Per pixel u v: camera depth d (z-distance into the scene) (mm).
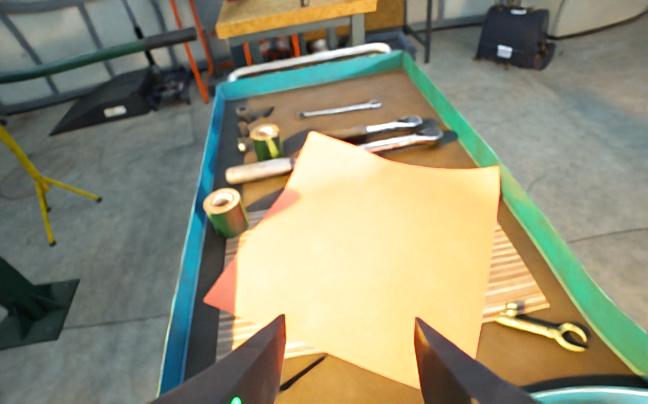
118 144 2443
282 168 561
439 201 485
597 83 2187
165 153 2261
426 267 411
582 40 2694
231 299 416
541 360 316
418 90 725
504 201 470
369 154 564
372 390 324
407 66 779
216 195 483
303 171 561
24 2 2676
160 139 2404
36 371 1258
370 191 519
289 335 373
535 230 412
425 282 396
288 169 565
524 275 384
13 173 2398
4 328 1408
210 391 77
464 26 3177
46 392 1194
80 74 3111
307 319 384
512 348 330
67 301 1469
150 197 1943
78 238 1778
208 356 370
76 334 1355
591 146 1744
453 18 3134
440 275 400
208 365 363
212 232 505
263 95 810
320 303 395
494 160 483
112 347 1296
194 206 491
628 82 2137
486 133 1942
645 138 1731
